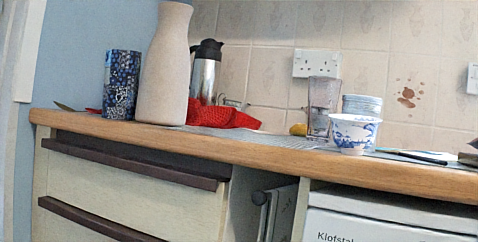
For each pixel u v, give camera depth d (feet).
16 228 3.001
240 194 2.397
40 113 2.947
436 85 3.433
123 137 2.490
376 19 3.717
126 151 2.666
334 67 3.796
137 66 2.732
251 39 4.359
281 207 2.344
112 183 2.638
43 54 3.086
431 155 2.555
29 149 3.076
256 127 3.482
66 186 2.881
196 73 4.159
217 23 4.576
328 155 1.884
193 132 2.294
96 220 2.619
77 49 3.397
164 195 2.421
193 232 2.311
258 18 4.327
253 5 4.362
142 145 2.426
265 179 2.686
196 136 2.233
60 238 2.914
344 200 1.870
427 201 1.989
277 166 1.990
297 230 2.022
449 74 3.375
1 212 2.898
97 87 3.669
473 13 3.260
